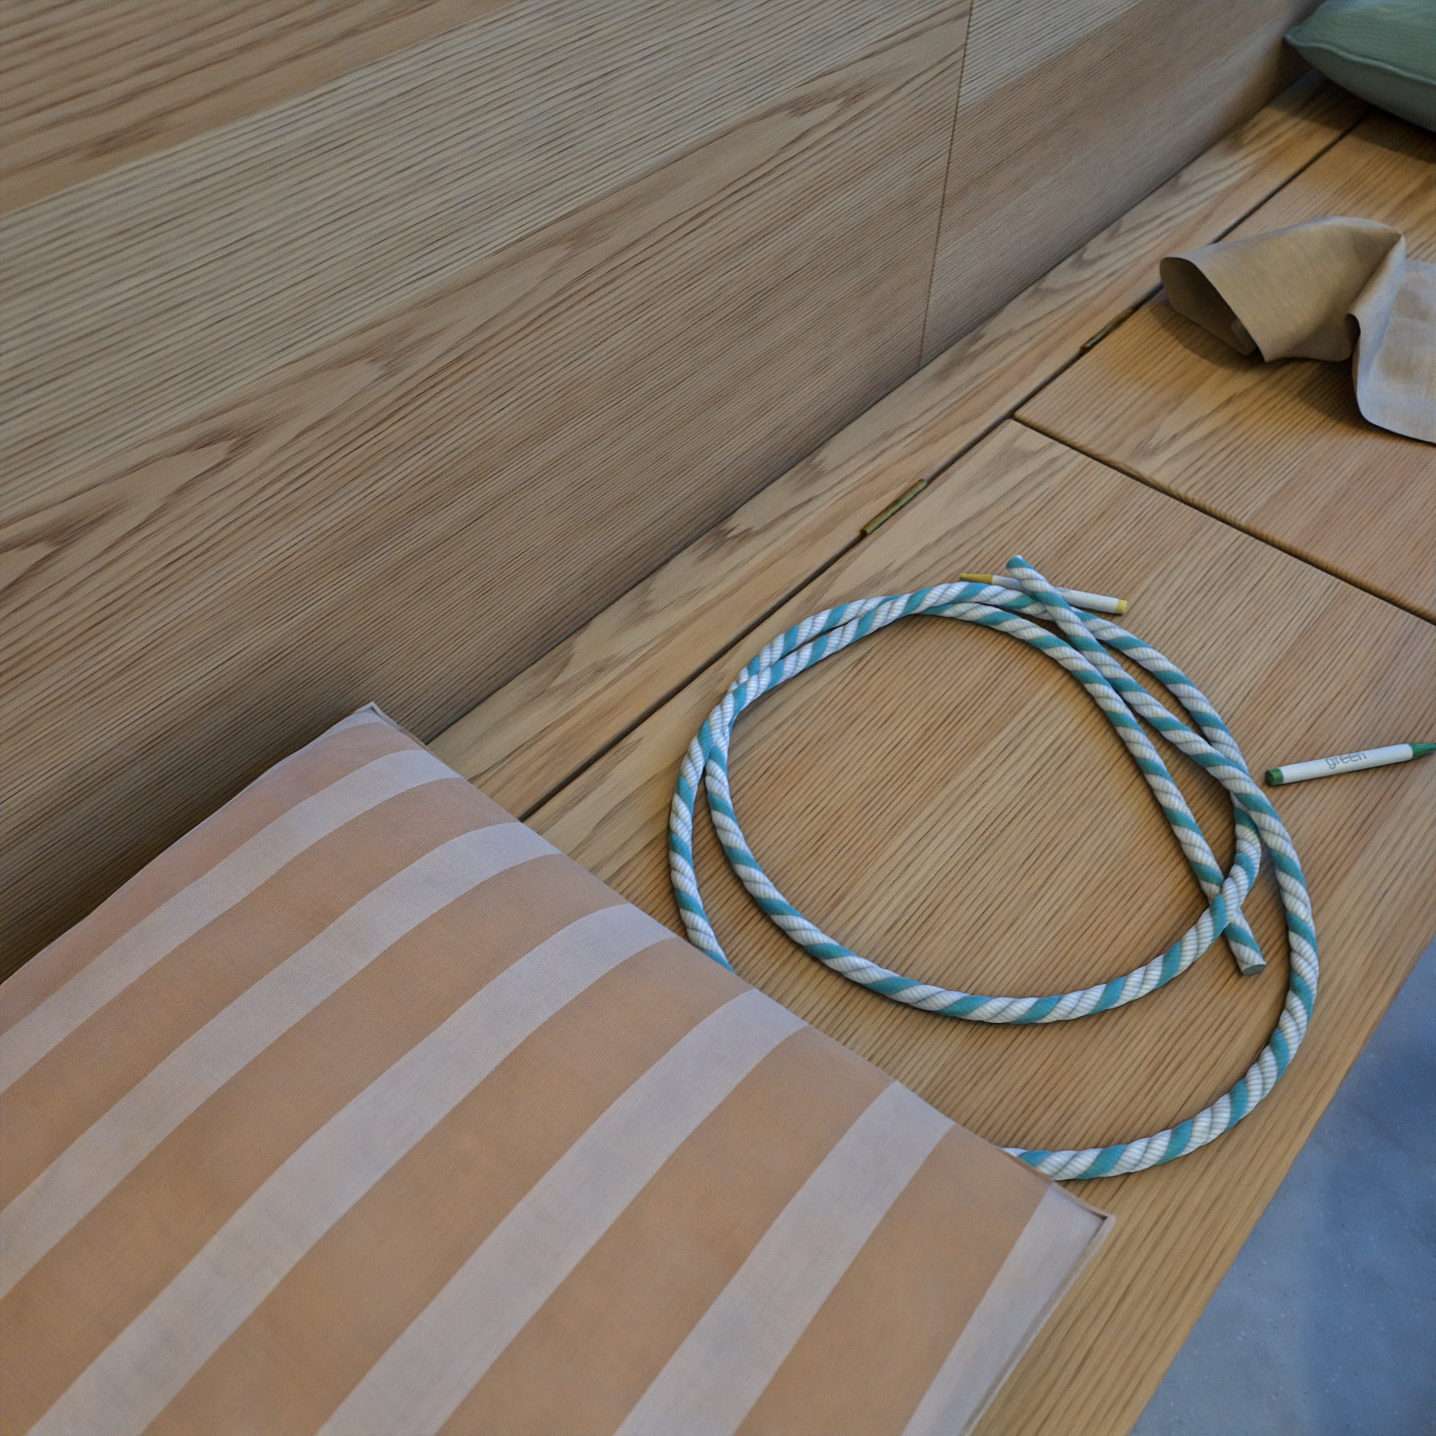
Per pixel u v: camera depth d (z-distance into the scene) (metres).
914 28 0.642
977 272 0.836
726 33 0.542
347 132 0.430
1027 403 0.822
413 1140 0.378
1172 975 0.550
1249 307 0.812
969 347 0.860
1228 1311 0.874
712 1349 0.354
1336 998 0.554
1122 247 0.937
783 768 0.634
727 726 0.640
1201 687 0.667
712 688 0.668
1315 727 0.649
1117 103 0.861
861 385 0.798
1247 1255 0.897
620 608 0.706
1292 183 0.992
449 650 0.621
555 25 0.472
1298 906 0.569
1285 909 0.577
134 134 0.377
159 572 0.466
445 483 0.556
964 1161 0.417
